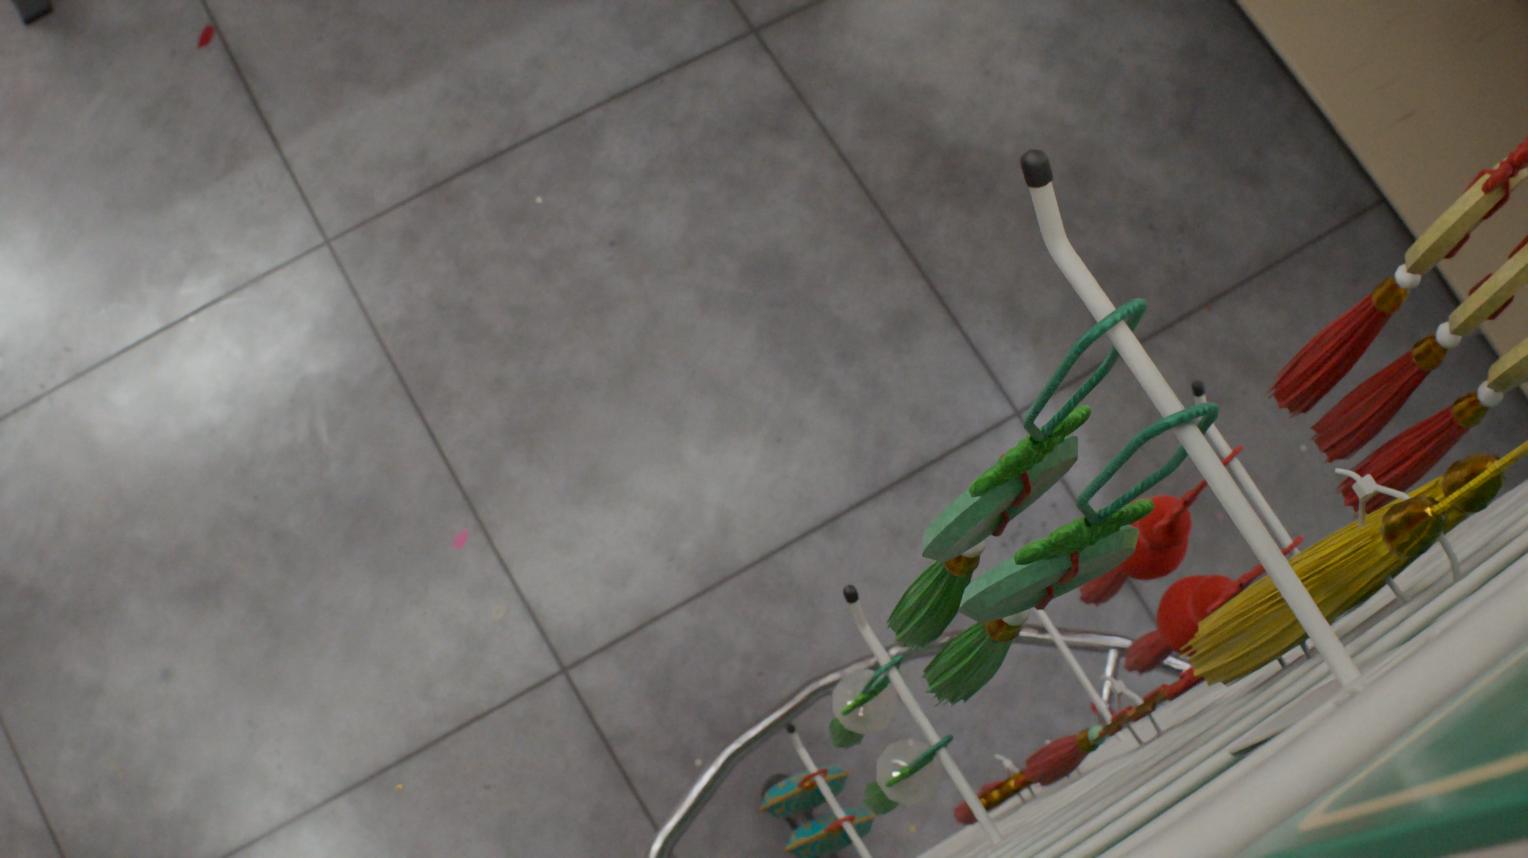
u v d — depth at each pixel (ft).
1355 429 1.585
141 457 5.927
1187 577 2.218
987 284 6.340
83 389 6.003
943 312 6.290
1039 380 6.218
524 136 6.450
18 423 5.943
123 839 5.457
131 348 6.068
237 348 6.091
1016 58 6.694
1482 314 1.232
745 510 5.988
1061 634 3.884
